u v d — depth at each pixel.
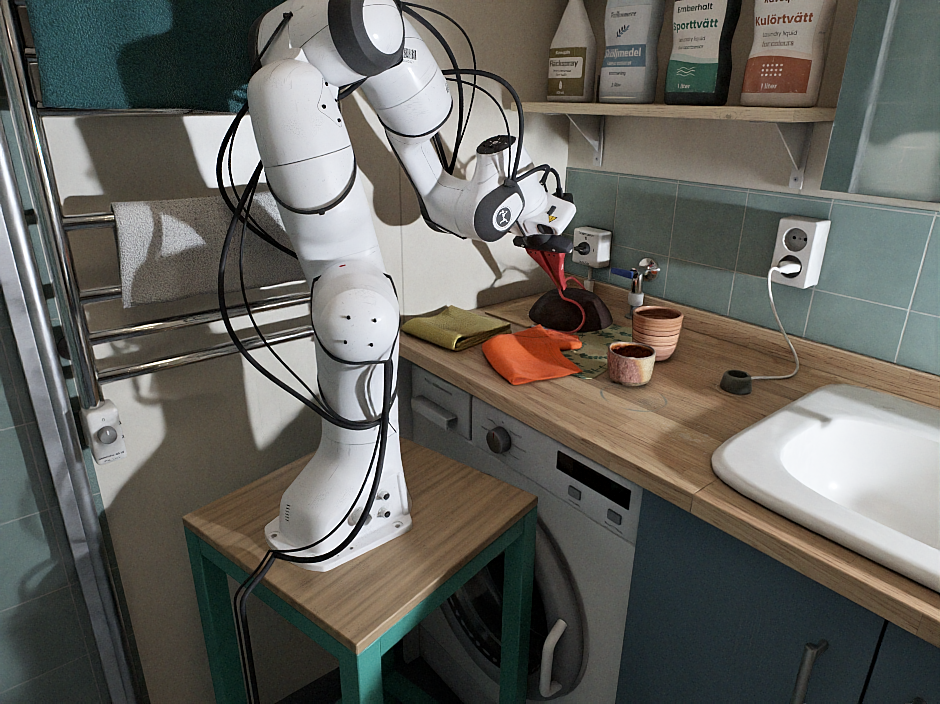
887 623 0.666
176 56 0.841
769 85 0.965
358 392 0.858
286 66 0.726
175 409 1.076
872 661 0.670
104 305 0.961
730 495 0.771
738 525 0.733
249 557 0.883
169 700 1.236
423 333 1.230
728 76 1.045
